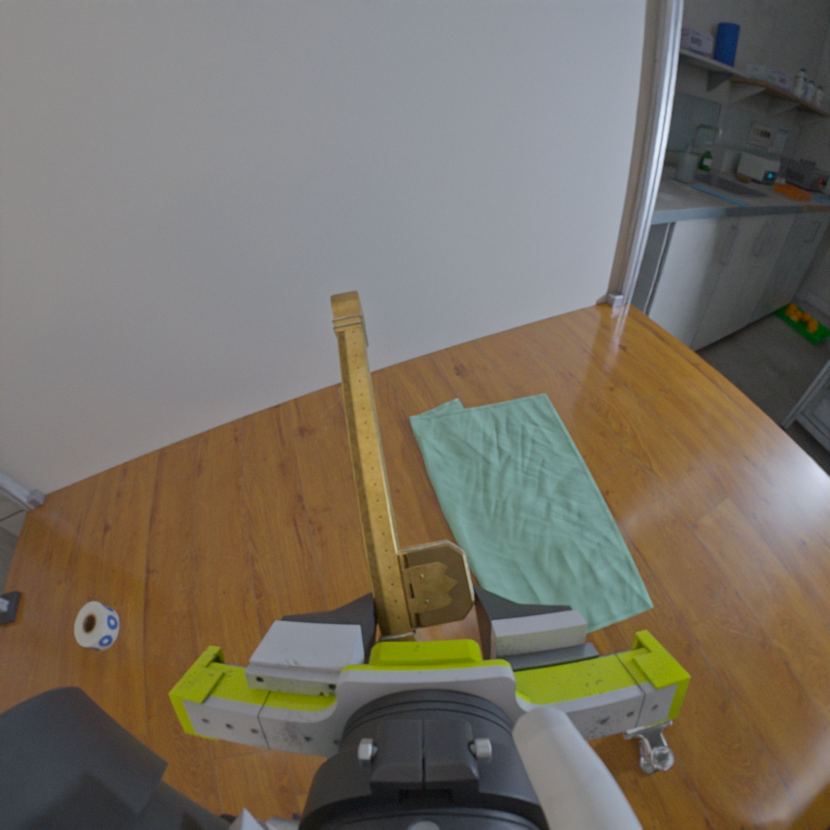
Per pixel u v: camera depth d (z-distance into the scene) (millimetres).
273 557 439
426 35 312
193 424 597
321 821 50
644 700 86
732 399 523
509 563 402
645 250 1051
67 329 388
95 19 174
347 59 312
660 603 337
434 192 475
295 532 462
